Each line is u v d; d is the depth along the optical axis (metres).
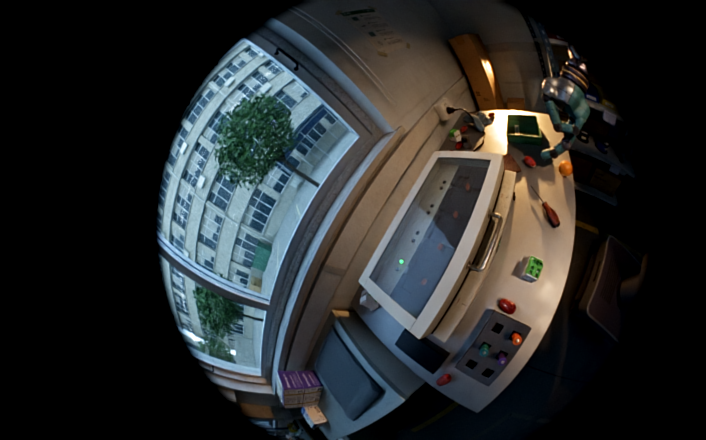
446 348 0.270
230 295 0.206
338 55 0.195
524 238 0.285
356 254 0.485
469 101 0.734
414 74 0.392
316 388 0.257
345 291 0.488
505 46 0.281
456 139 0.550
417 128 0.476
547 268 0.222
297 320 0.357
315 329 0.392
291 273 0.381
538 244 0.257
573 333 0.319
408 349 0.281
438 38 0.351
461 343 0.259
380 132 0.472
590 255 0.444
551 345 0.397
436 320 0.243
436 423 0.411
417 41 0.306
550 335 0.444
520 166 0.359
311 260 0.354
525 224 0.296
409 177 0.559
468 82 0.629
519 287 0.248
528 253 0.266
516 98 0.633
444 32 0.343
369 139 0.454
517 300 0.238
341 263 0.422
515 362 0.163
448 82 0.537
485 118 0.508
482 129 0.501
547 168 0.295
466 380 0.197
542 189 0.291
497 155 0.293
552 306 0.177
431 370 0.226
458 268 0.245
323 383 0.293
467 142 0.483
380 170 0.435
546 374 0.282
